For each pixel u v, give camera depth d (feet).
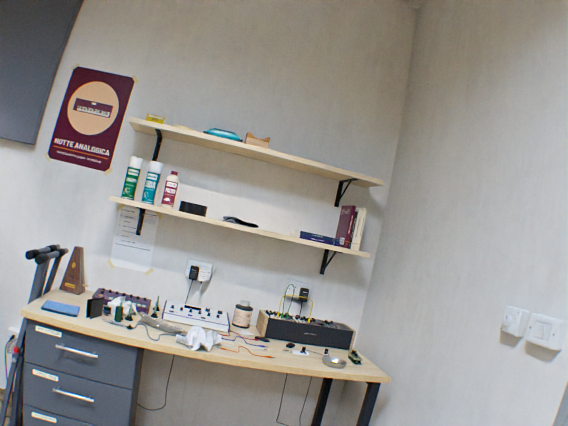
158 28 6.746
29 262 6.358
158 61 6.776
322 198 7.497
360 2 7.581
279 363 5.284
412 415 5.347
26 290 6.350
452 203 5.687
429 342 5.471
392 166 7.790
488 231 4.797
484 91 5.310
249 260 7.237
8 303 6.264
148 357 6.877
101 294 6.032
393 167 7.775
